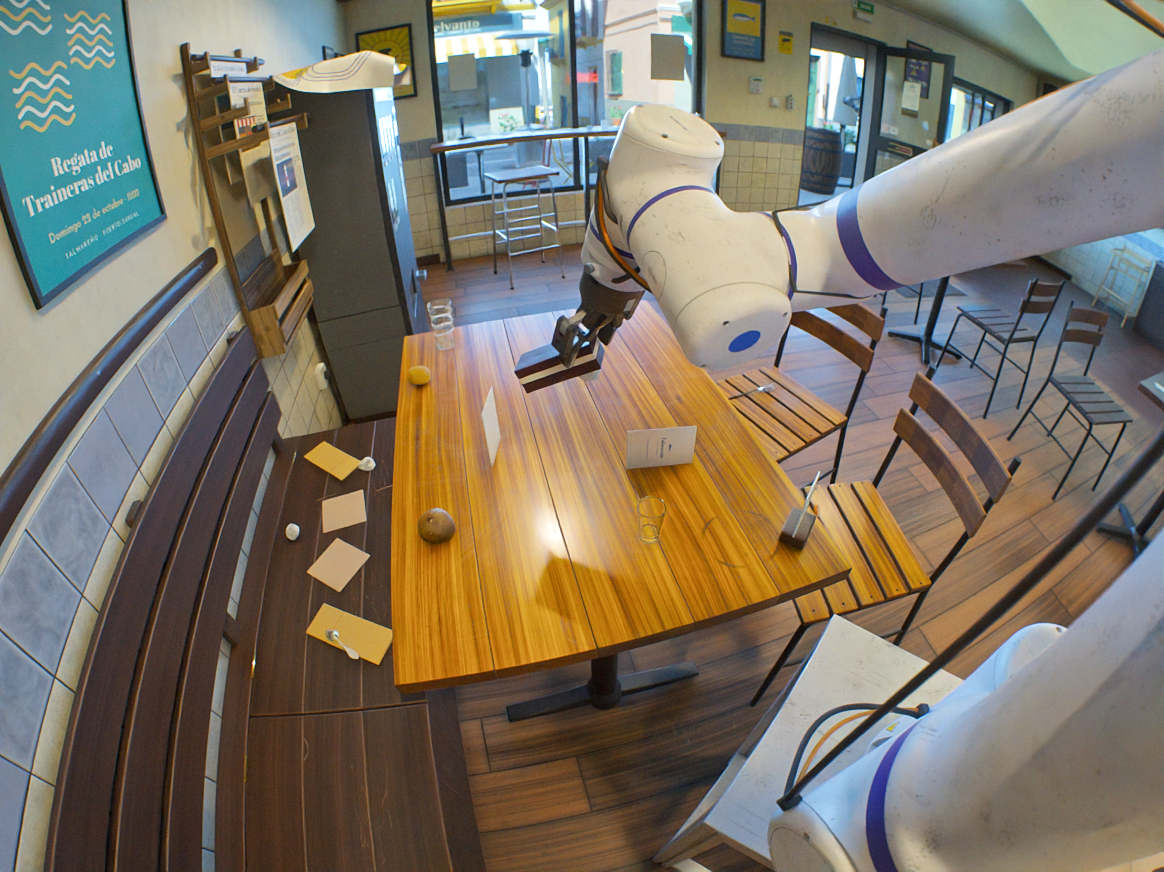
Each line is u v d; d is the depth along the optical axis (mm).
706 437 985
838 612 978
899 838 190
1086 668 119
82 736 358
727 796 485
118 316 675
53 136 410
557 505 858
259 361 1294
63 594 445
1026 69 3643
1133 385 2518
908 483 1886
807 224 410
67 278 505
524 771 1128
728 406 1063
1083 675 119
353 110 1458
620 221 456
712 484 886
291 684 851
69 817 268
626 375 1162
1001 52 3440
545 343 1287
